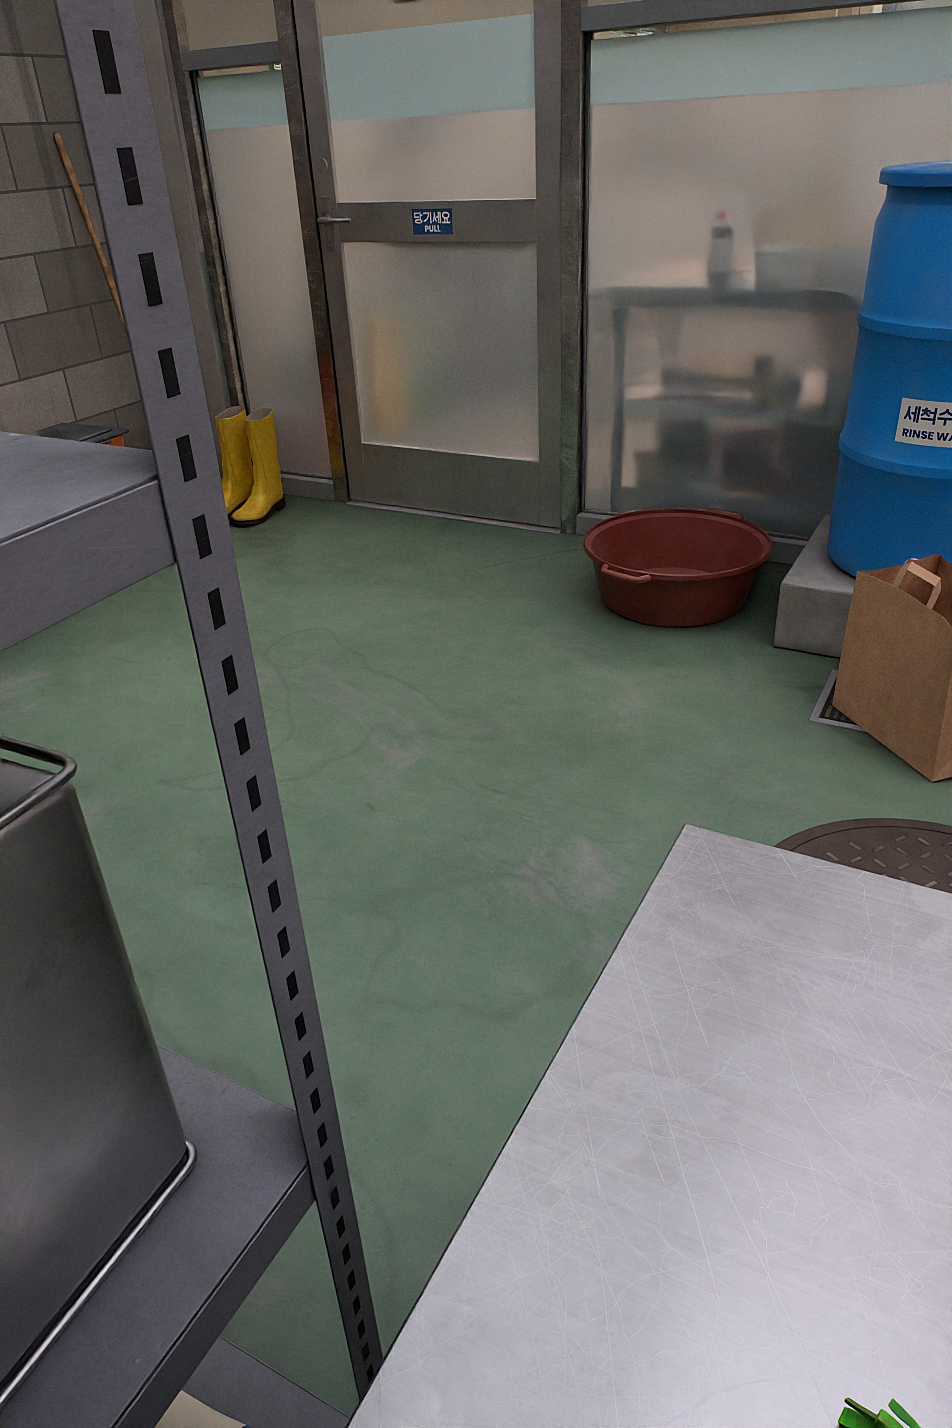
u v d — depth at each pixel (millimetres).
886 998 523
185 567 490
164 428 459
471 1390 370
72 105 3534
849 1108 467
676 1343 381
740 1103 472
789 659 2723
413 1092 1553
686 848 638
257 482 3927
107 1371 623
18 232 3455
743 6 2621
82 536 434
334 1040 1650
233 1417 1074
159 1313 652
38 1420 601
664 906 592
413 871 2018
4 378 3526
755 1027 511
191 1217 710
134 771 2392
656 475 3606
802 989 531
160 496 469
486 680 2702
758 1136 456
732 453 3692
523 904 1916
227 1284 675
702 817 2127
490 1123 1498
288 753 2429
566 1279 404
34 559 414
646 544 3265
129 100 405
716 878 612
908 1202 425
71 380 3775
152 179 423
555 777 2284
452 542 3621
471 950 1815
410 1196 1401
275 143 4462
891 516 2512
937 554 2354
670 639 2862
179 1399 1011
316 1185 755
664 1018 519
